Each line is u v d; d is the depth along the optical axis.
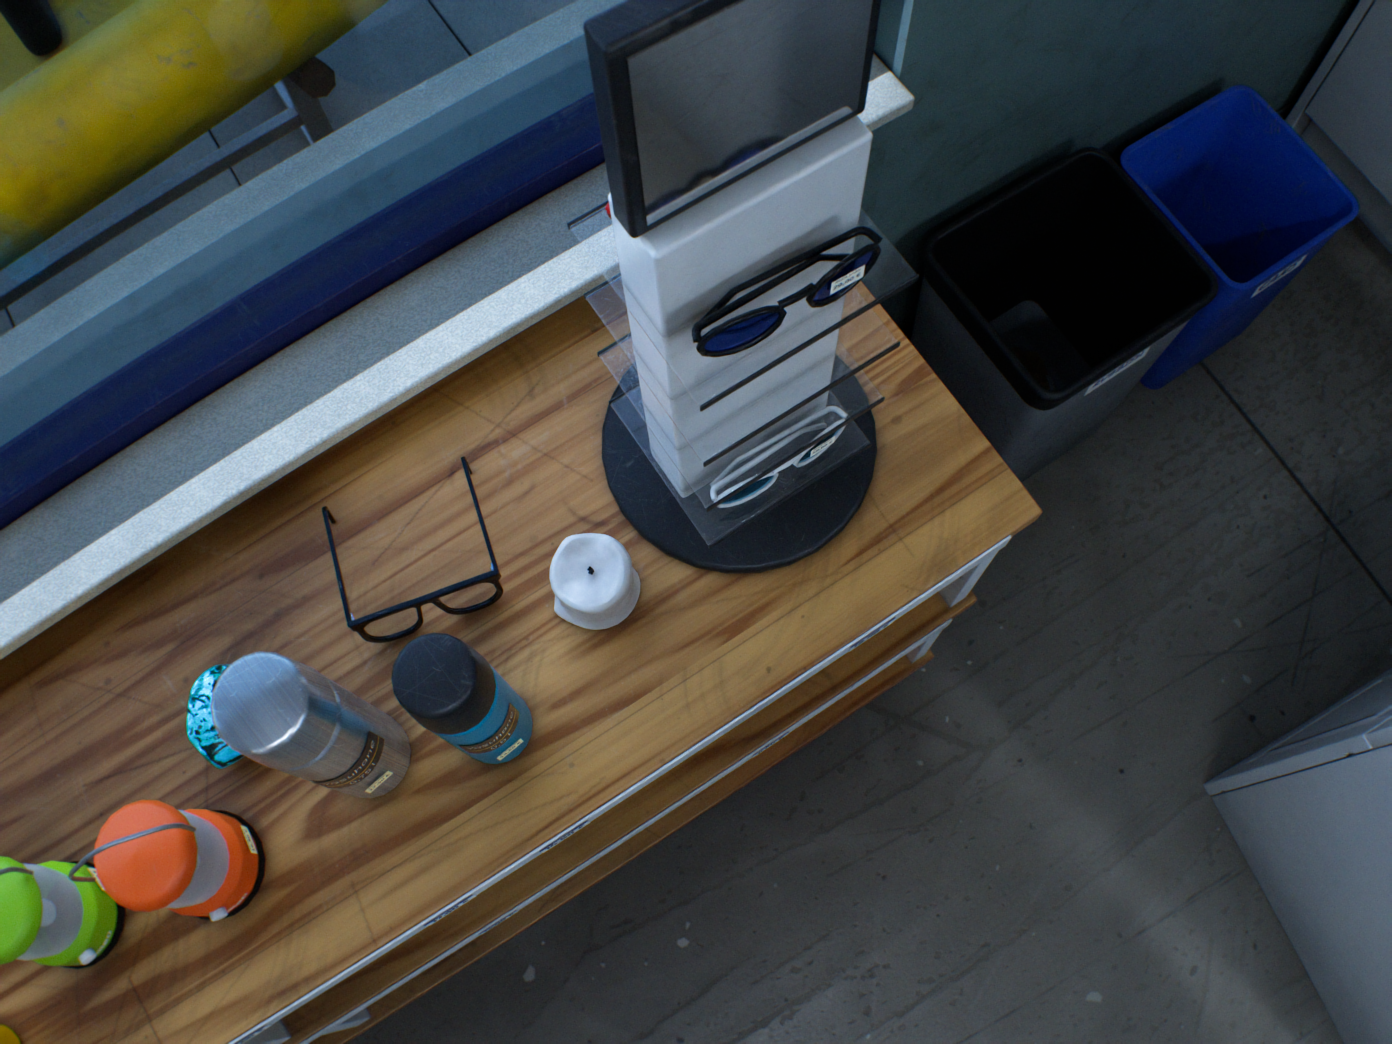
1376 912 1.412
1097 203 1.623
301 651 1.092
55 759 1.066
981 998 1.693
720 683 1.074
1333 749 1.364
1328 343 1.994
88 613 1.108
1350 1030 1.609
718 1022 1.693
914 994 1.697
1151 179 1.794
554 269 1.134
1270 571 1.873
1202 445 1.941
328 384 1.105
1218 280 1.609
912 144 1.341
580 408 1.158
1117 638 1.847
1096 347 1.832
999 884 1.741
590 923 1.740
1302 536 1.889
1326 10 1.722
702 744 1.063
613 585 1.027
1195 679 1.824
